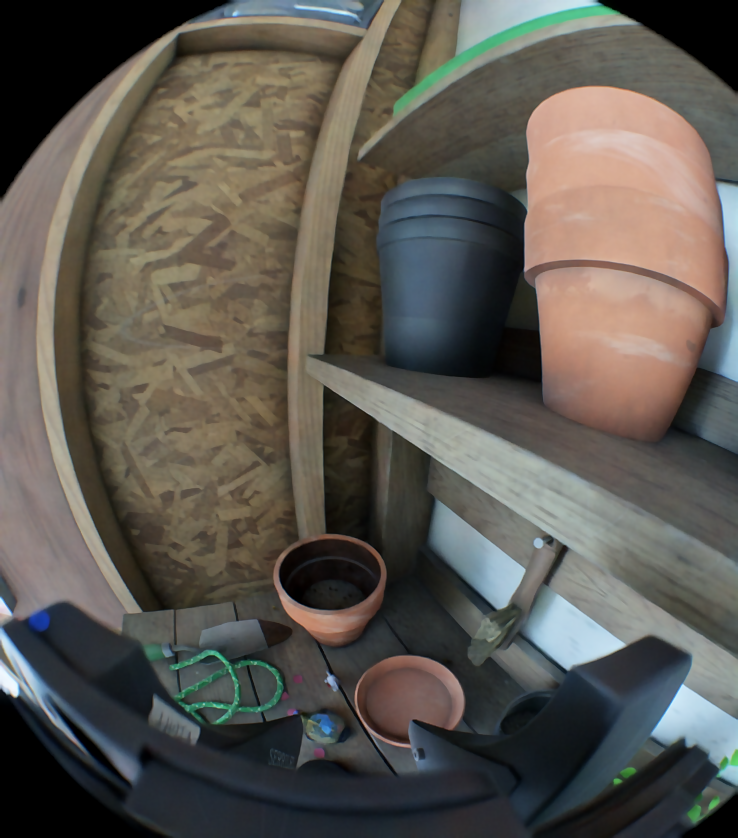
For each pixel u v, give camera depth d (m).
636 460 0.082
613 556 0.057
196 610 0.341
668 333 0.080
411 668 0.329
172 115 0.120
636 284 0.078
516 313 0.300
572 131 0.063
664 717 0.133
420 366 0.210
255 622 0.354
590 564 0.227
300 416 0.390
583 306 0.099
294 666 0.306
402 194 0.160
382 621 0.410
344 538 0.411
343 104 0.215
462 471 0.103
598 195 0.068
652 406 0.097
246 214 0.300
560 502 0.070
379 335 0.499
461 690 0.283
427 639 0.384
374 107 0.290
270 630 0.352
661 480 0.068
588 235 0.079
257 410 0.432
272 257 0.353
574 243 0.086
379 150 0.193
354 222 0.393
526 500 0.080
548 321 0.123
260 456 0.461
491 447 0.090
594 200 0.071
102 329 0.237
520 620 0.275
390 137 0.169
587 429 0.113
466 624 0.397
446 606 0.439
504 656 0.329
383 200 0.180
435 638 0.387
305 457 0.416
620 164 0.056
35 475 0.159
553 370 0.128
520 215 0.166
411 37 0.181
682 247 0.058
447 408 0.115
